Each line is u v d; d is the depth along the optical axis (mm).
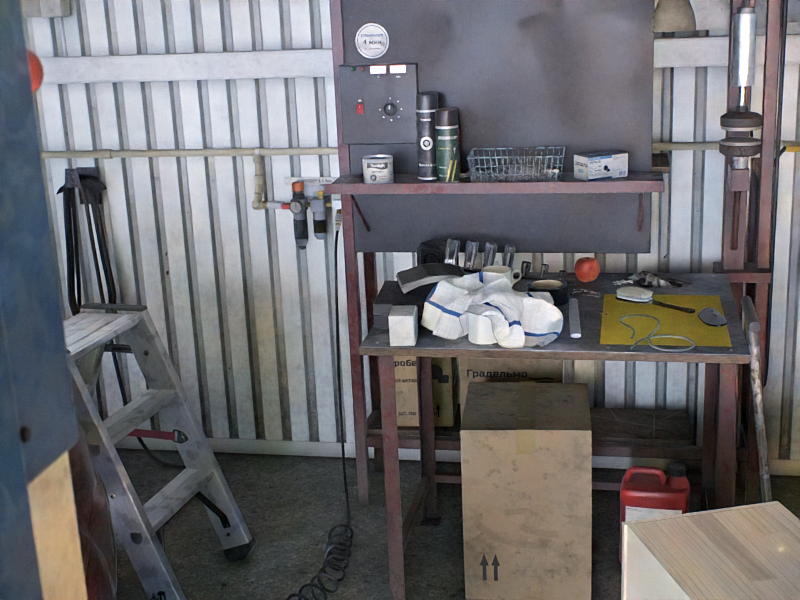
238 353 4047
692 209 3608
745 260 3613
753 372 2621
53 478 771
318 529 3561
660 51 3436
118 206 3976
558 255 3725
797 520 2016
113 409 4209
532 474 3006
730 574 1851
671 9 2914
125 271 4042
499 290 2877
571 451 2974
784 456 3785
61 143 3950
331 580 3245
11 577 672
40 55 3874
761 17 3386
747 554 1910
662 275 3226
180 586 3265
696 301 2969
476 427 3008
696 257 3656
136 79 3779
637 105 3197
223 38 3743
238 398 4097
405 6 3243
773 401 3724
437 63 3271
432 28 3246
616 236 3312
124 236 4004
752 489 3444
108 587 2170
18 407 706
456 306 2768
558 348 2659
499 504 3042
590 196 3294
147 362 3281
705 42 3404
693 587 1818
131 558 2997
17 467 677
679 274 3228
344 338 3952
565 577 3078
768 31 3073
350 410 4024
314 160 3793
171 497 3157
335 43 3307
